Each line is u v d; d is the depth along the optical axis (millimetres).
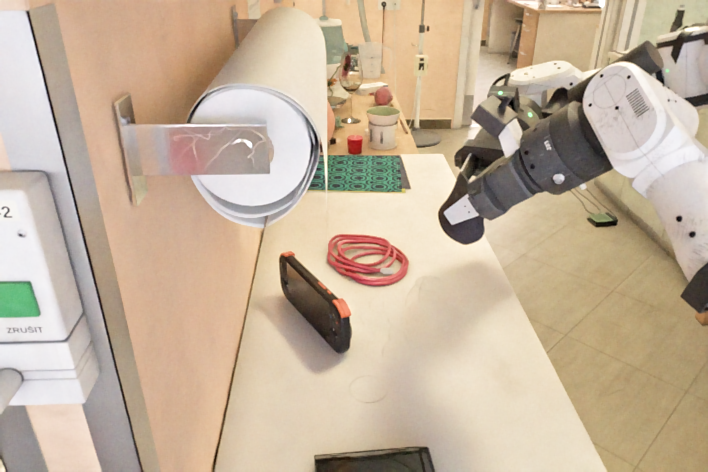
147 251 471
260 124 422
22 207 305
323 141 489
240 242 953
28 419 416
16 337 344
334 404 789
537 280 2663
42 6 303
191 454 604
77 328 363
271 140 461
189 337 604
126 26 431
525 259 2832
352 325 946
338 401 794
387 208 1343
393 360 870
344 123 1995
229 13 885
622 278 2680
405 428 752
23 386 362
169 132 422
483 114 689
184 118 599
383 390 813
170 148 427
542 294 2561
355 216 1305
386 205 1357
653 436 1845
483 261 1129
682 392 2021
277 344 903
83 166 348
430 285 1053
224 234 812
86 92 358
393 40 4346
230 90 441
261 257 1141
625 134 549
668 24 4372
